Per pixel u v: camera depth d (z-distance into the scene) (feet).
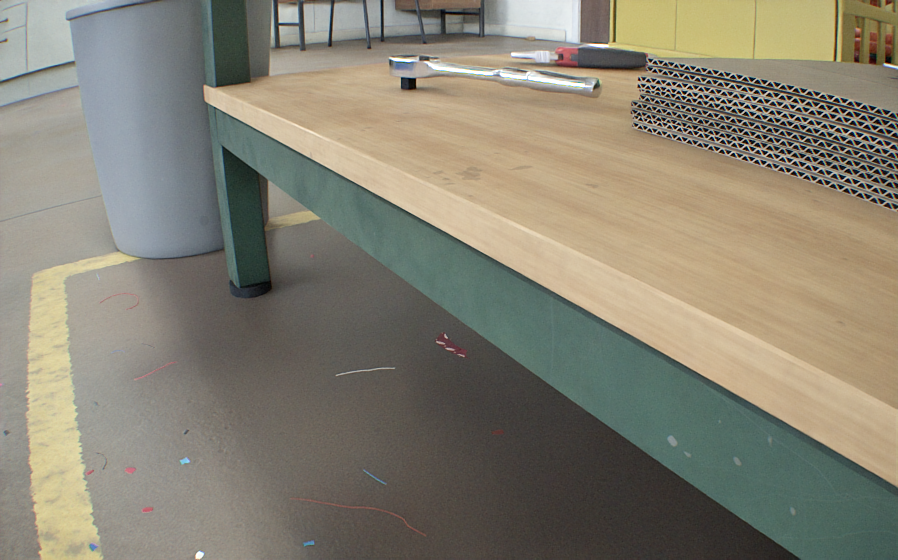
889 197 0.850
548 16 13.832
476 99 1.624
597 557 1.260
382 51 11.732
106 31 2.250
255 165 1.753
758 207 0.845
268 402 1.767
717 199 0.874
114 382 1.829
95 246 2.887
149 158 2.505
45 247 2.898
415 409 1.746
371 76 2.106
